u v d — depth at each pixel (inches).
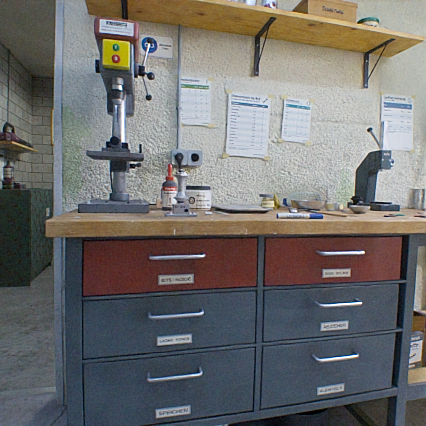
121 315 33.19
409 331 41.99
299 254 37.58
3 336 80.50
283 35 59.03
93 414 33.10
